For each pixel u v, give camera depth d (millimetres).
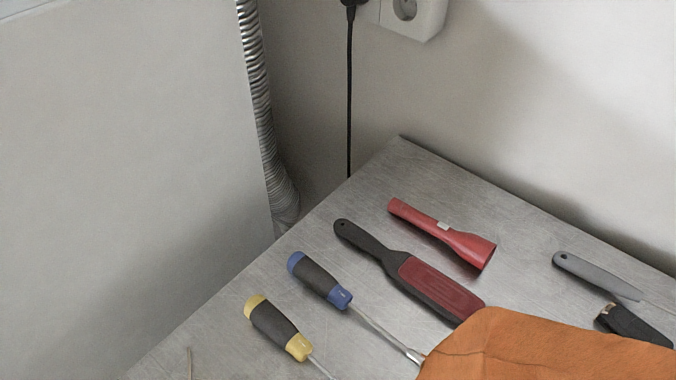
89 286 570
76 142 456
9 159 412
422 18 563
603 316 521
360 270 580
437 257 594
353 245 607
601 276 551
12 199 433
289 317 535
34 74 392
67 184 472
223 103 594
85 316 592
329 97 863
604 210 606
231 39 549
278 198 993
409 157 727
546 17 509
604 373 488
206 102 569
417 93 707
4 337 507
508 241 612
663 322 531
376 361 499
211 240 730
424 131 746
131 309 659
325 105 886
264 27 869
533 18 519
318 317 535
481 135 671
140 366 495
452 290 538
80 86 430
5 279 471
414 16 589
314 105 911
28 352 546
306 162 1069
